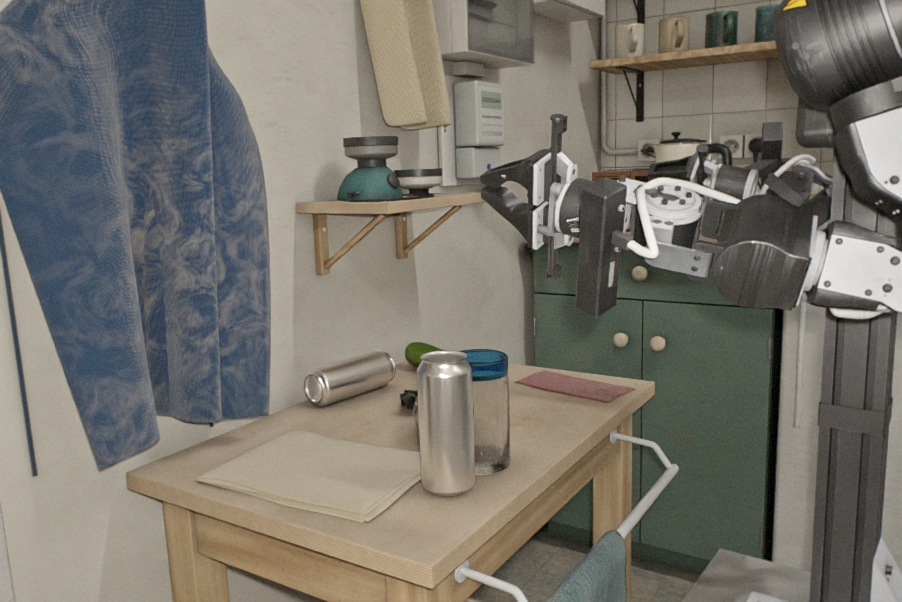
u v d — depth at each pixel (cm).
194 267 98.5
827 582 83.9
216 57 111.8
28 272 90.5
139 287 101.9
